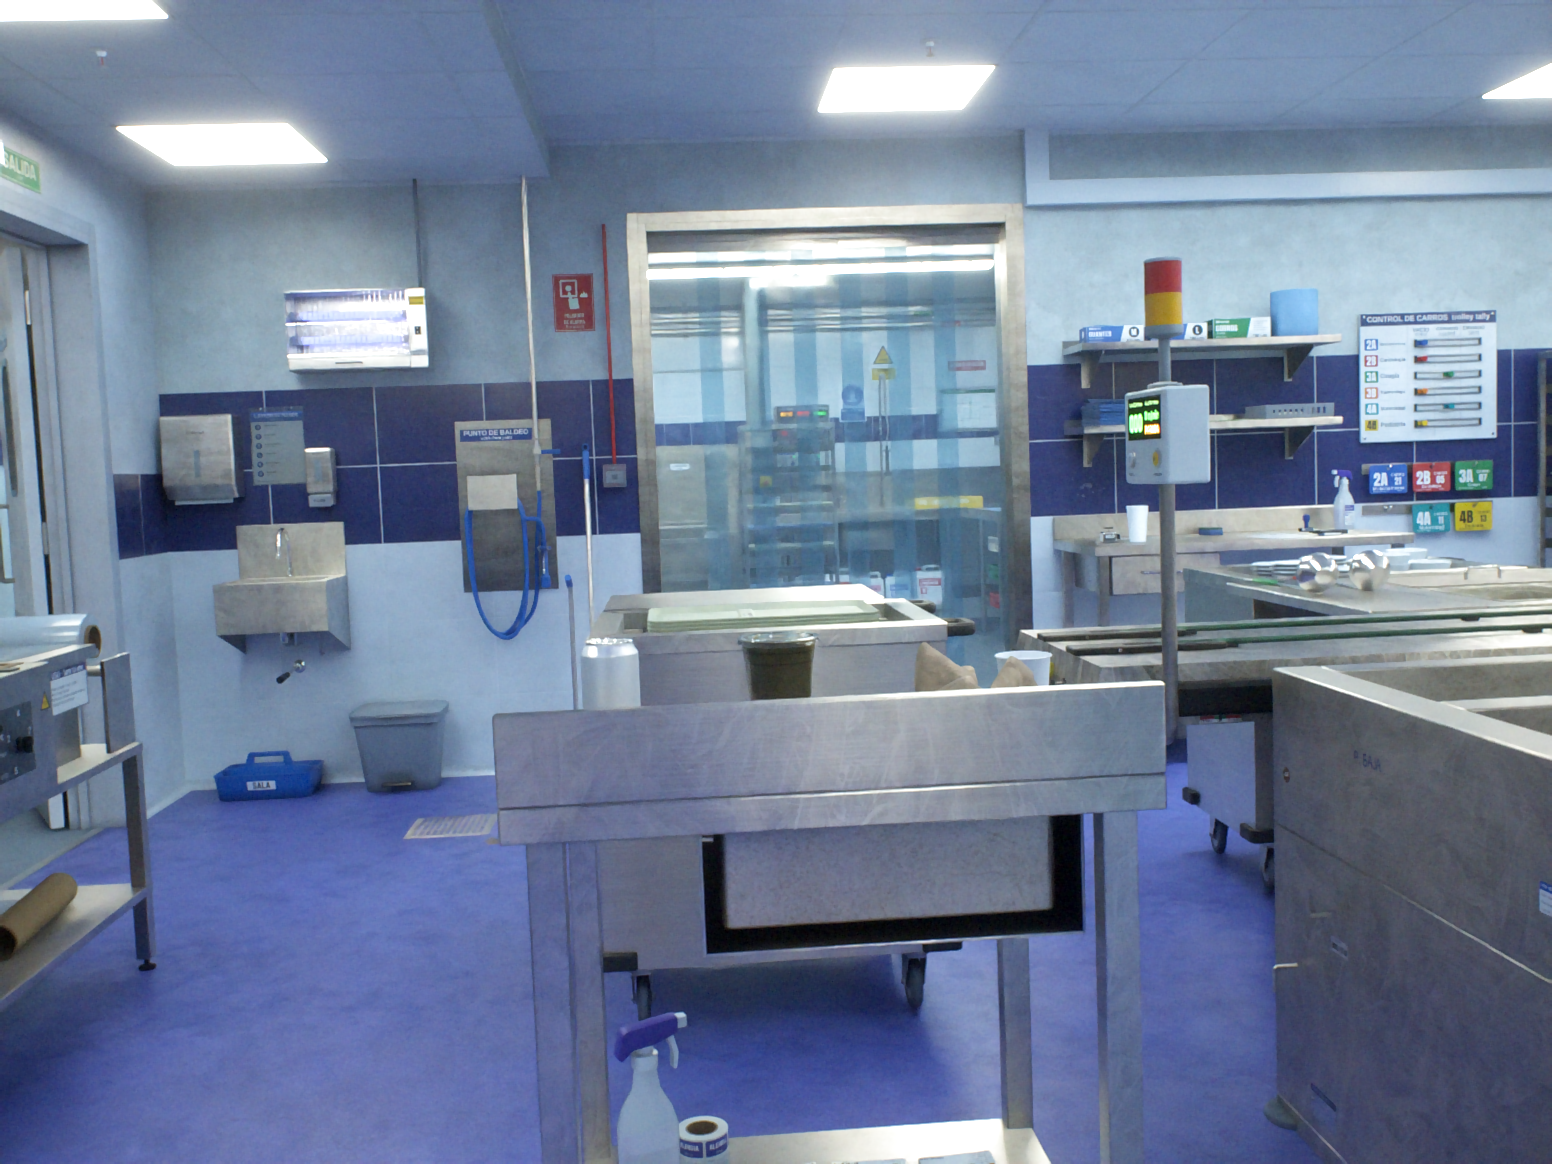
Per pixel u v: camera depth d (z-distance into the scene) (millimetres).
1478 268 6167
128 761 3640
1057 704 1507
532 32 4425
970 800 1508
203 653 5889
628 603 3815
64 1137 2740
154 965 3698
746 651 1679
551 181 5856
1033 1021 3127
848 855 1617
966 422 10882
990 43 4725
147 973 3661
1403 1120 1886
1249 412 6024
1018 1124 2098
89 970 3701
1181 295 2222
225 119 4752
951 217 5974
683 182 5895
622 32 4459
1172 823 4766
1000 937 1604
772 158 5914
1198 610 4241
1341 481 5996
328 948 3805
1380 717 1901
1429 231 6139
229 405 5826
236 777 5639
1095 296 6054
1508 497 6250
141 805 3658
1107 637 2667
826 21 4427
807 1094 2804
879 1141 2075
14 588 5693
